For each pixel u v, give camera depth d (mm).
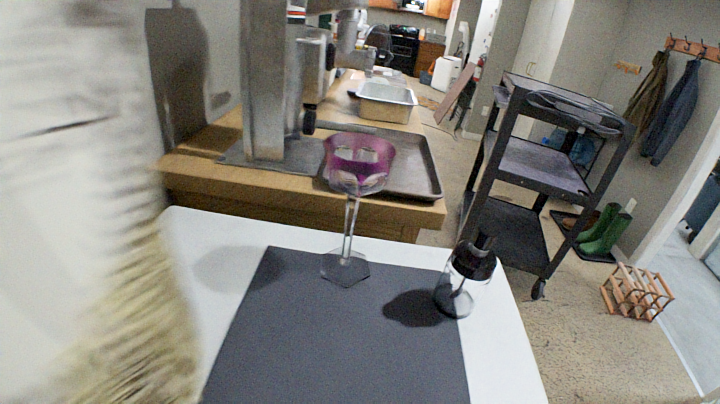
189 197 618
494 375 315
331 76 1190
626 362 1192
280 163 604
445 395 288
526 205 2434
